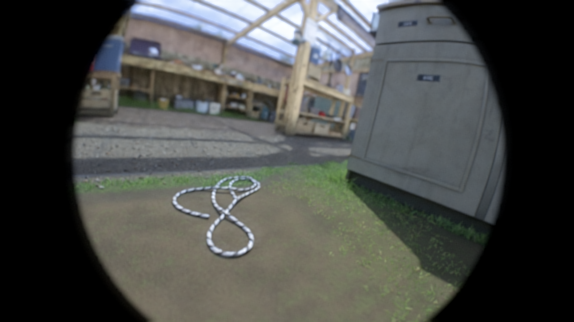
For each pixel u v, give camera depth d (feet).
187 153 3.102
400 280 1.133
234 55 15.437
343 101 11.903
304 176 3.011
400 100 2.416
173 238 1.168
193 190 1.858
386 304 0.938
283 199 2.070
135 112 7.494
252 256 1.170
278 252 1.251
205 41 13.657
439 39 2.001
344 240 1.514
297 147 5.835
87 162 1.900
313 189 2.534
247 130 7.896
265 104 18.640
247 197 1.963
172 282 0.857
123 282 0.749
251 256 1.169
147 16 10.246
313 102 16.726
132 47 10.463
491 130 1.663
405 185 2.383
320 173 3.379
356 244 1.483
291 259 1.207
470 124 1.833
